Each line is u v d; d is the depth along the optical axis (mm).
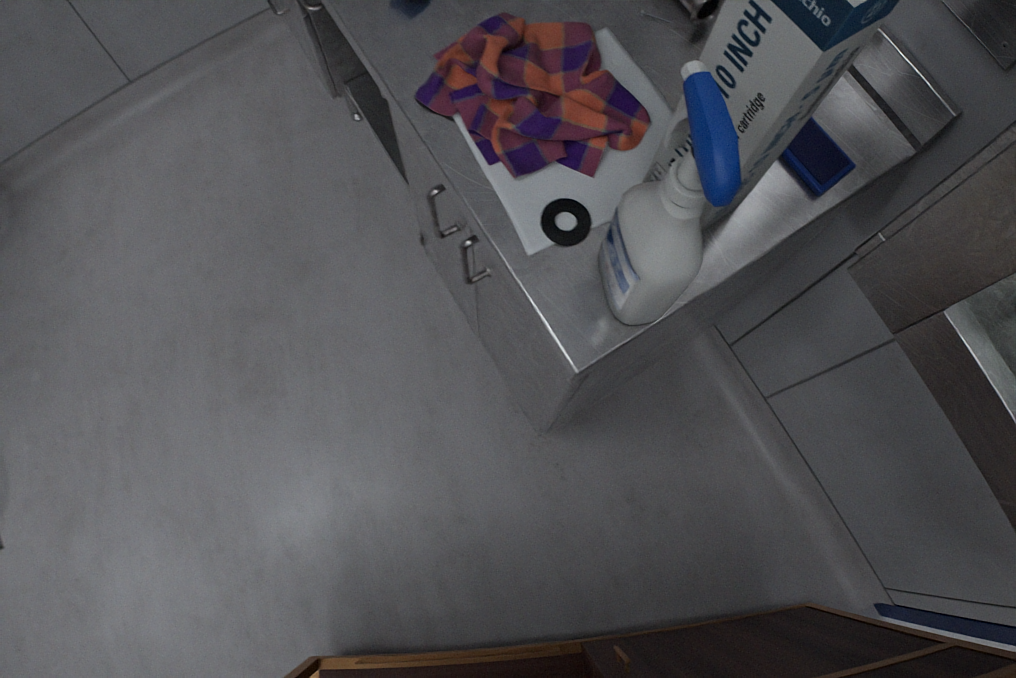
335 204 1612
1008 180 375
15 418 1424
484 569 1361
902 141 660
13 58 1301
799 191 636
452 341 1512
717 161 350
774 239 618
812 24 330
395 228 1595
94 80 1524
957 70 566
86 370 1468
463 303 1268
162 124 1685
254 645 1294
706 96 350
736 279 766
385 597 1337
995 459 510
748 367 1382
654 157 582
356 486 1408
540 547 1377
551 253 607
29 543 1333
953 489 901
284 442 1432
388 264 1566
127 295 1529
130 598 1310
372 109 1468
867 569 1291
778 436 1405
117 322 1507
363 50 678
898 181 728
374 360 1494
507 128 612
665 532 1391
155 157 1652
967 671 634
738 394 1468
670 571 1365
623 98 642
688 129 408
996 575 876
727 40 402
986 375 481
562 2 704
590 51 646
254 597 1326
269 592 1331
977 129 581
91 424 1428
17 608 1284
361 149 1662
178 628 1296
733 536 1389
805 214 628
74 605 1297
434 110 649
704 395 1485
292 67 1745
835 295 970
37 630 1272
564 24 686
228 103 1706
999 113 546
